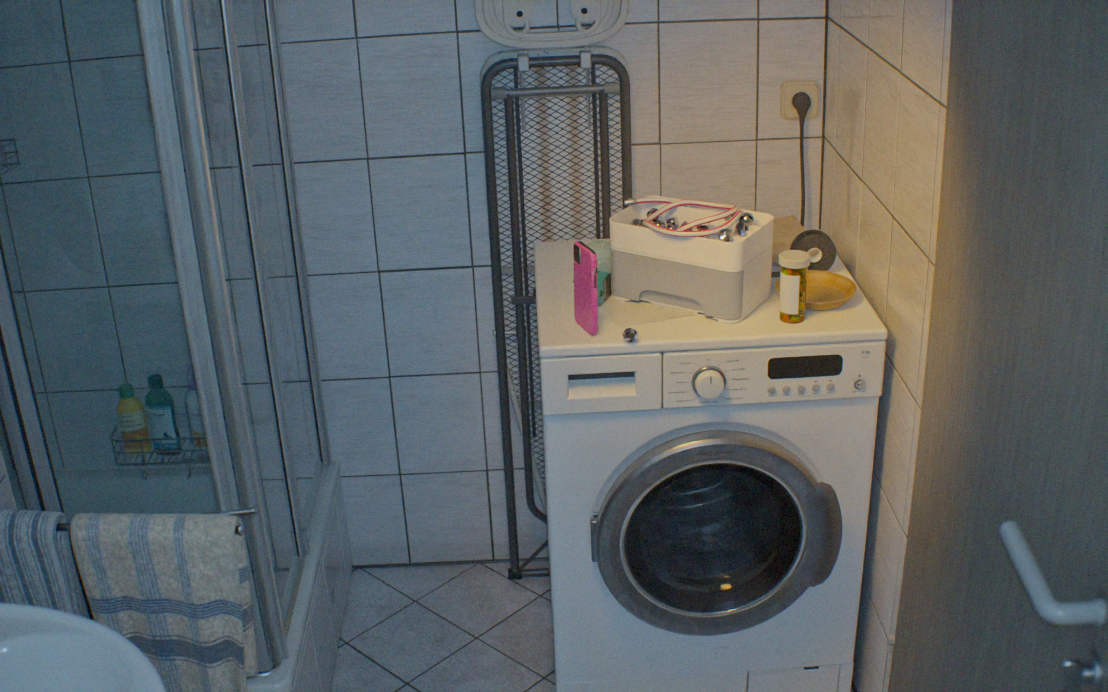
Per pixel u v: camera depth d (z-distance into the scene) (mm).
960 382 1678
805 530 2214
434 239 2637
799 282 2092
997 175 1485
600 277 2225
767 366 2111
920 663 1901
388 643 2704
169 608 1698
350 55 2472
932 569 1835
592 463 2193
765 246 2166
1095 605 1130
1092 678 1151
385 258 2652
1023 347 1403
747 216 2136
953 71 1662
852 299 2208
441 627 2751
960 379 1678
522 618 2768
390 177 2579
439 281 2677
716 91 2519
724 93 2521
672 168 2585
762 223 2168
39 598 1692
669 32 2467
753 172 2591
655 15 2453
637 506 2191
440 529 2935
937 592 1803
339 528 2813
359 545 2949
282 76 2466
